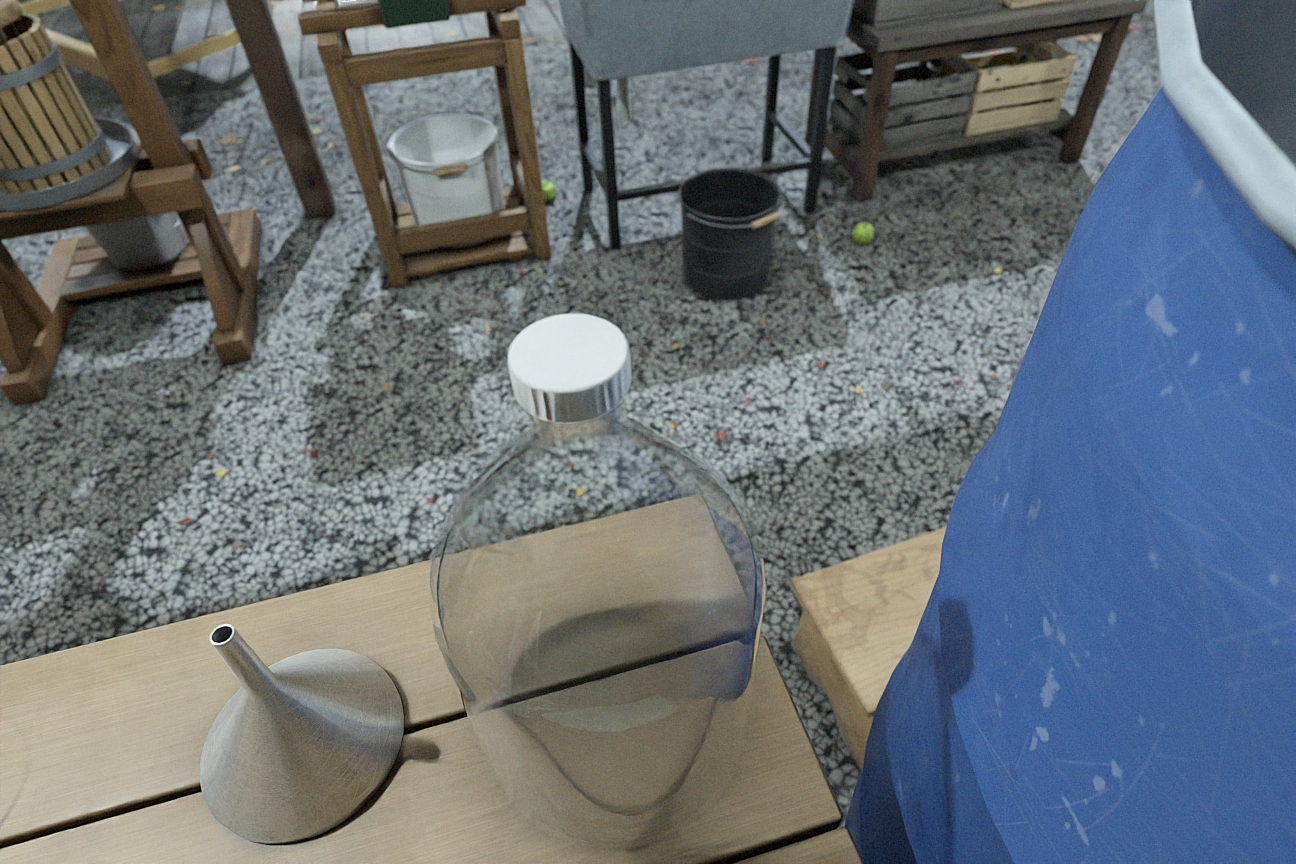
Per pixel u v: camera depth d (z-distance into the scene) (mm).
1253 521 223
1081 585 301
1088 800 315
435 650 552
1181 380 249
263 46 2204
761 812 473
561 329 309
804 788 482
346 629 565
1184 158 271
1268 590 219
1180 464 246
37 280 2384
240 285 2175
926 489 1744
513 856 460
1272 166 203
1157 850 283
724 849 460
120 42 1724
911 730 531
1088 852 322
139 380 2062
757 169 2365
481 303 2246
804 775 487
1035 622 338
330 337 2161
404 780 492
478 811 478
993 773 383
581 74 2376
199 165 2004
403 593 584
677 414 1923
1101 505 284
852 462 1803
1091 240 327
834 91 2621
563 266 2358
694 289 2247
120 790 492
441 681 536
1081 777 317
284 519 1736
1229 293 236
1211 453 236
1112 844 306
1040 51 2901
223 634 424
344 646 556
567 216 2545
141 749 510
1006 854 389
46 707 531
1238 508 227
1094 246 321
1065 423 314
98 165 1858
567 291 2273
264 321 2217
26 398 2001
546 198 2592
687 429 1888
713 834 466
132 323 2227
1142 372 267
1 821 481
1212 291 242
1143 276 276
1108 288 297
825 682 1380
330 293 2298
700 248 2127
